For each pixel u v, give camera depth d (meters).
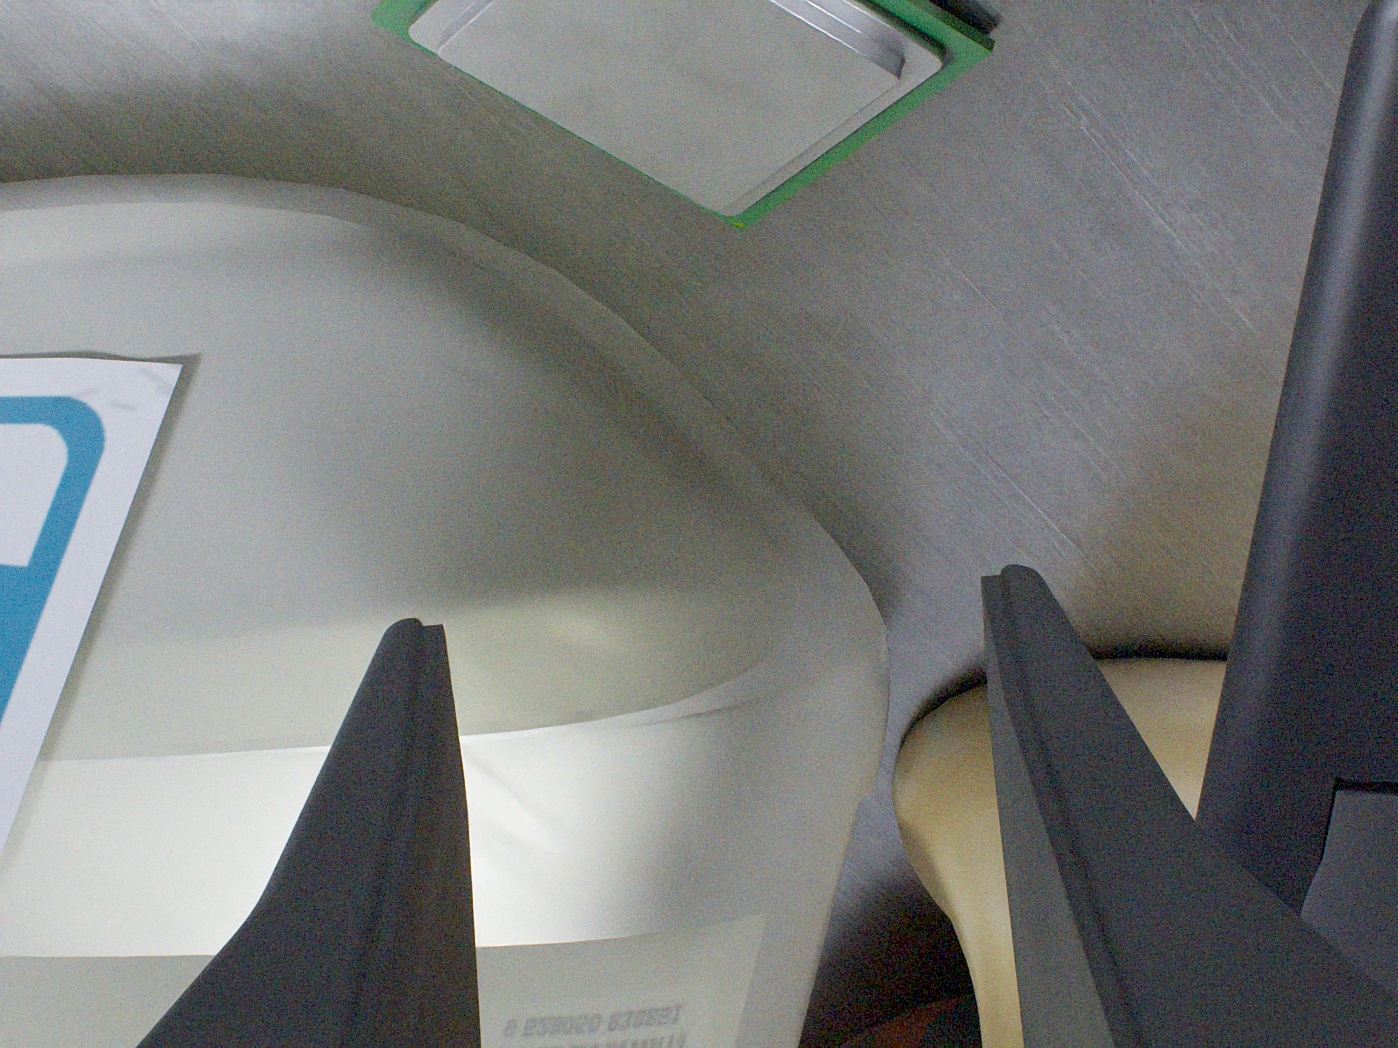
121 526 0.319
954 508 0.364
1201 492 0.350
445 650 0.200
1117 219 0.317
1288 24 0.290
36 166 0.352
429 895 0.184
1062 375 0.339
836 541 0.375
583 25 0.304
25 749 0.309
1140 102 0.303
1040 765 0.181
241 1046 0.165
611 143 0.317
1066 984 0.175
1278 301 0.321
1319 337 0.257
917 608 0.382
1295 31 0.290
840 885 0.444
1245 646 0.246
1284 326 0.324
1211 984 0.162
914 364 0.344
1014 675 0.189
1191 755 0.376
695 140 0.313
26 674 0.314
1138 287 0.325
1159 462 0.348
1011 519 0.363
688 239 0.335
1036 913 0.184
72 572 0.318
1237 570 0.361
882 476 0.362
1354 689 0.241
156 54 0.331
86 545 0.319
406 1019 0.175
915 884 0.439
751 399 0.356
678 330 0.349
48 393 0.330
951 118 0.311
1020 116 0.308
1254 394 0.334
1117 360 0.335
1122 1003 0.162
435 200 0.340
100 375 0.329
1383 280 0.257
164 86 0.335
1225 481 0.348
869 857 0.435
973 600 0.378
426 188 0.339
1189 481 0.349
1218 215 0.313
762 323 0.344
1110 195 0.314
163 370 0.328
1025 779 0.182
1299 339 0.259
